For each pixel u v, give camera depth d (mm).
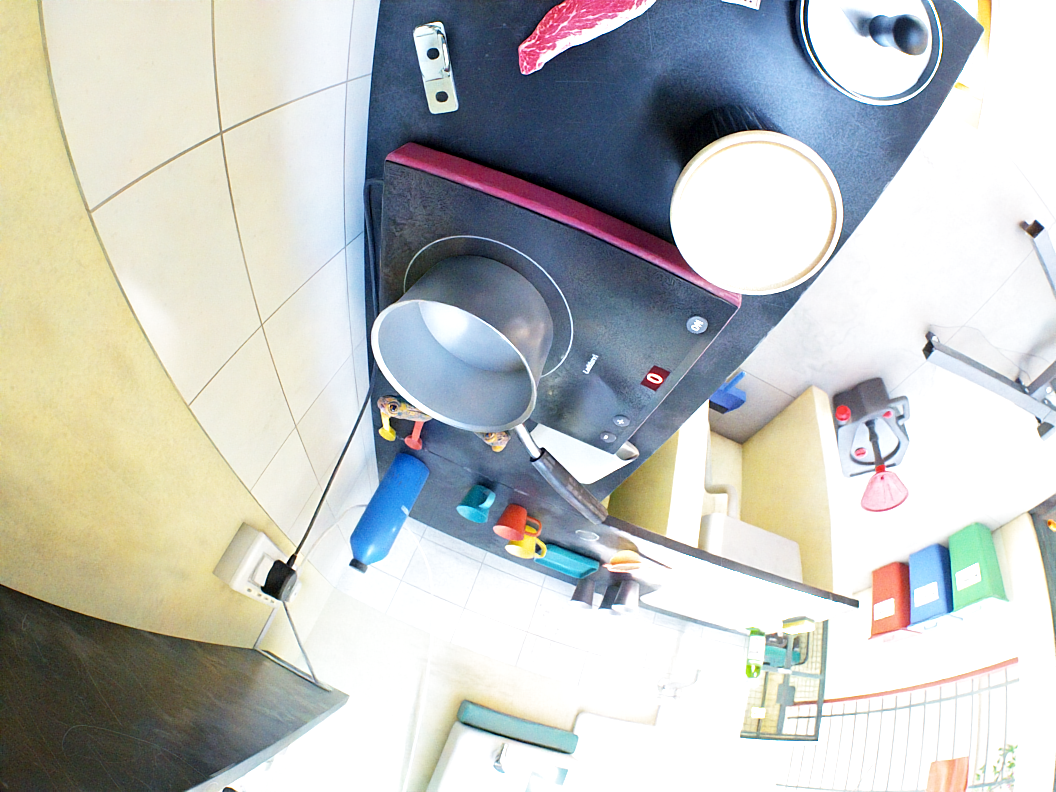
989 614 1297
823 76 215
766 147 191
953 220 794
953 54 155
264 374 408
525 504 896
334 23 252
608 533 880
